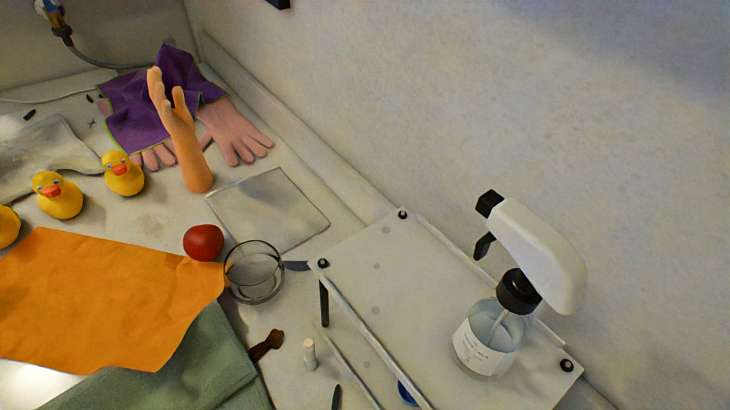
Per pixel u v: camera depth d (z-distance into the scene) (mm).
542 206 407
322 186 791
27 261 632
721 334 322
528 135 383
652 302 357
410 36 451
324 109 696
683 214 304
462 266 475
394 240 496
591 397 454
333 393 518
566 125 347
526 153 394
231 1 815
